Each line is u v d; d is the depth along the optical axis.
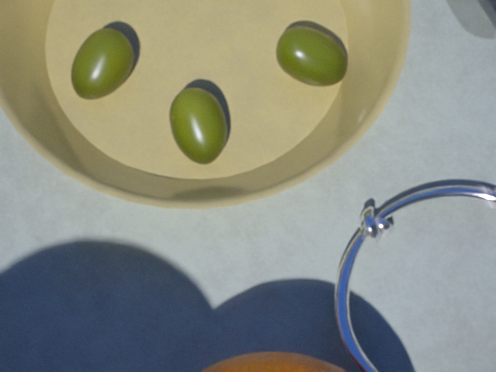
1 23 0.422
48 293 0.410
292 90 0.430
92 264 0.413
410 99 0.433
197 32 0.438
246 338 0.404
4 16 0.424
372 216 0.406
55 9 0.441
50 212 0.420
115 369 0.401
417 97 0.434
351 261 0.405
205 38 0.437
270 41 0.437
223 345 0.404
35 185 0.423
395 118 0.431
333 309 0.408
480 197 0.413
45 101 0.423
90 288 0.410
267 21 0.439
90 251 0.415
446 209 0.419
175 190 0.405
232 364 0.345
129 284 0.411
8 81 0.413
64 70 0.433
